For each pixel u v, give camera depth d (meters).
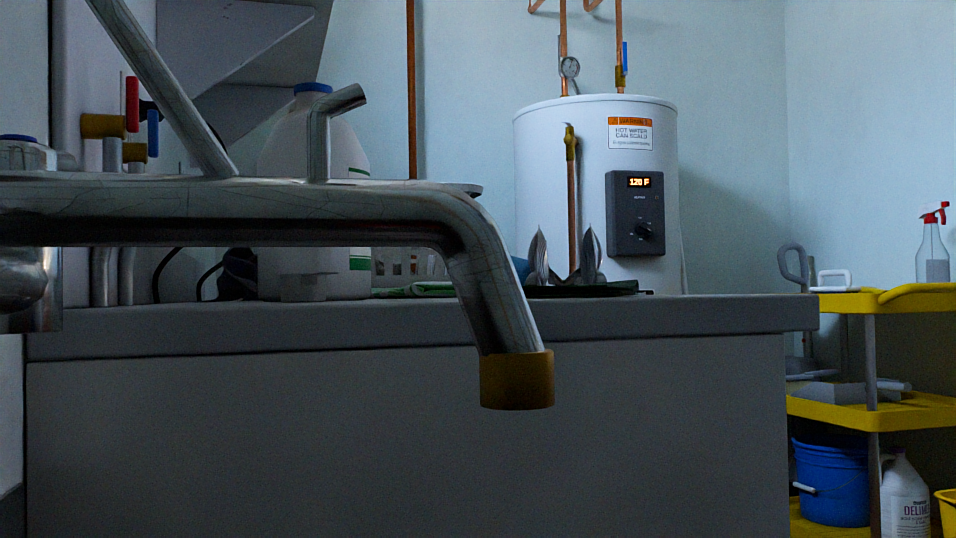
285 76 1.616
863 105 2.637
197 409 0.546
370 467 0.578
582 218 2.188
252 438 0.555
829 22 2.792
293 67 1.554
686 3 2.912
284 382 0.563
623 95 2.187
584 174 2.189
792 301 0.687
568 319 0.626
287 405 0.563
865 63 2.627
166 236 0.235
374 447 0.580
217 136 0.932
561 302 0.625
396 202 0.251
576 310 0.628
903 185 2.475
